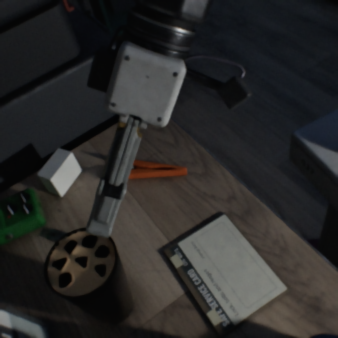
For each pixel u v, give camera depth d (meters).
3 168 0.772
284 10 2.443
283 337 0.527
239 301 0.561
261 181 1.728
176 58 0.358
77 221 0.693
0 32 0.634
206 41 2.388
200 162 0.725
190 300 0.577
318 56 2.143
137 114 0.357
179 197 0.687
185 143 0.759
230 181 0.690
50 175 0.694
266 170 1.758
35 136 0.769
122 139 0.372
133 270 0.620
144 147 0.770
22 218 0.674
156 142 0.773
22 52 0.670
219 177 0.698
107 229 0.419
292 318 0.539
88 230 0.418
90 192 0.727
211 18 2.521
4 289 0.638
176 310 0.572
